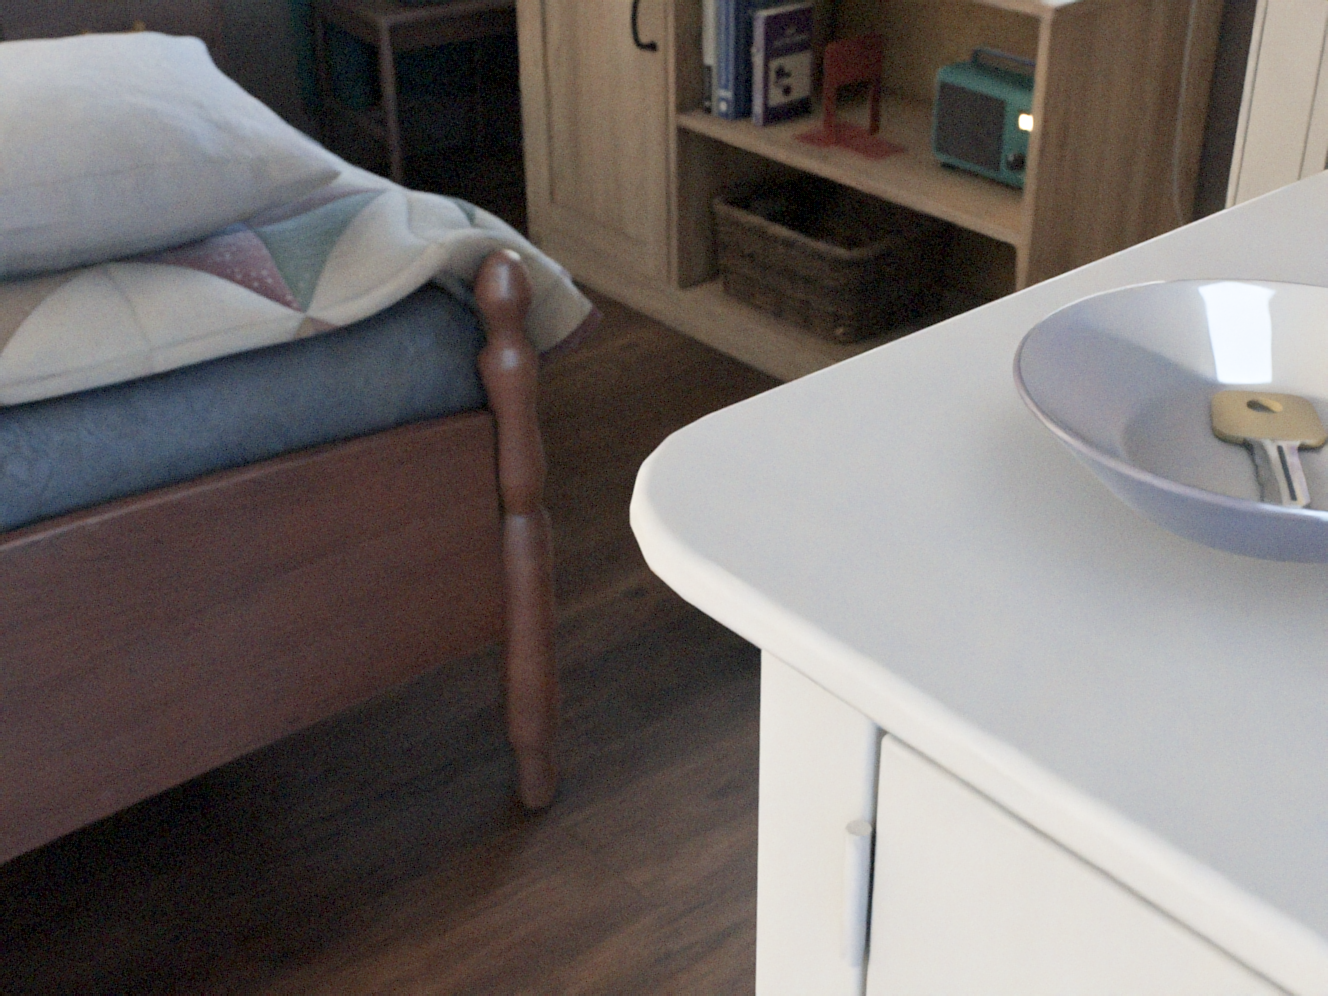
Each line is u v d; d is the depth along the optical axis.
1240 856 0.259
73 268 1.514
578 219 3.123
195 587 1.500
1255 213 0.497
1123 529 0.343
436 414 1.657
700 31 2.778
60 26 2.845
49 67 1.570
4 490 1.394
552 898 1.778
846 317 2.730
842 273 2.686
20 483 1.402
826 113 2.617
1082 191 2.336
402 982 1.677
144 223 1.491
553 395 2.802
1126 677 0.299
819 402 0.393
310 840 1.860
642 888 1.789
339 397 1.575
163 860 1.834
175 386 1.483
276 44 3.560
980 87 2.433
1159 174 2.442
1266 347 0.383
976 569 0.330
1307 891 0.252
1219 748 0.282
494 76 3.691
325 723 2.041
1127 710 0.291
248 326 1.489
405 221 1.601
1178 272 0.459
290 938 1.731
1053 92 2.211
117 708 1.496
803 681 0.363
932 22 2.801
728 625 0.332
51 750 1.468
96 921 1.755
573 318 1.665
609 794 1.922
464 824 1.880
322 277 1.549
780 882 0.397
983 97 2.429
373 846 1.850
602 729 2.026
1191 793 0.272
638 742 2.003
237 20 3.484
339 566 1.596
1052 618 0.315
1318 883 0.254
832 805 0.370
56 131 1.462
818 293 2.873
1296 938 0.245
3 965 1.703
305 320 1.509
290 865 1.826
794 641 0.316
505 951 1.712
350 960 1.704
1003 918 0.336
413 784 1.941
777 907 0.401
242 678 1.572
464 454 1.643
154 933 1.739
